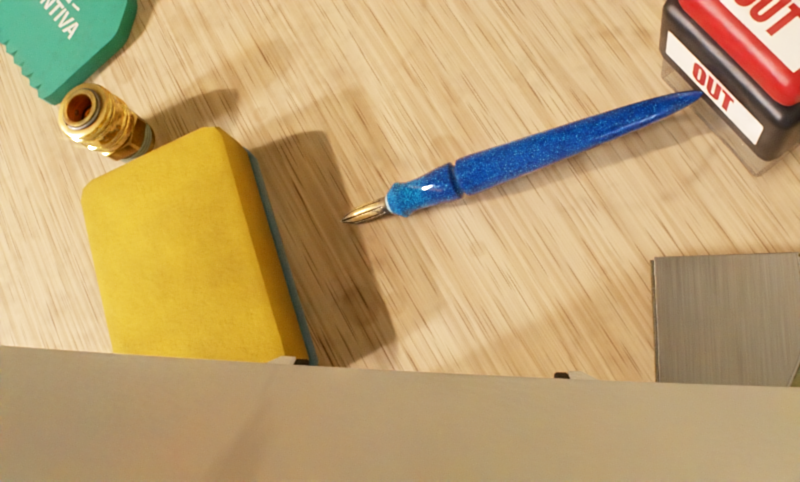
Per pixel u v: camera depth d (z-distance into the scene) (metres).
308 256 0.324
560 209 0.302
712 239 0.285
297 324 0.304
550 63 0.317
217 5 0.366
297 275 0.323
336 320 0.315
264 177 0.338
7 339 0.353
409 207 0.306
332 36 0.346
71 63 0.369
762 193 0.284
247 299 0.289
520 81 0.318
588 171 0.303
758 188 0.285
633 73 0.307
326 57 0.344
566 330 0.291
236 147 0.318
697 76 0.262
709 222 0.287
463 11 0.332
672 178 0.294
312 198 0.330
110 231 0.311
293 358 0.113
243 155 0.322
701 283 0.276
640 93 0.305
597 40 0.314
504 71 0.321
